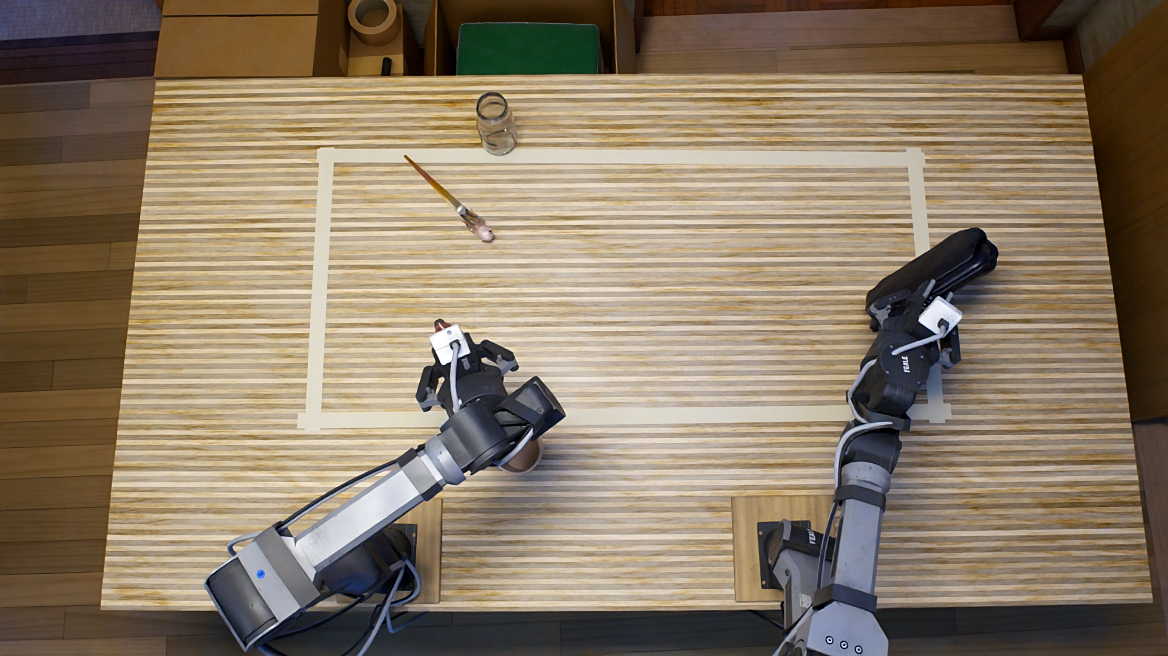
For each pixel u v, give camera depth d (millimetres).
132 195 2198
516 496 1283
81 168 2214
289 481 1289
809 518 1263
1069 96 1414
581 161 1393
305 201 1381
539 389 940
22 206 2193
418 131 1405
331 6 1809
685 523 1273
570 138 1402
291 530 1273
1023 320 1335
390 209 1378
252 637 825
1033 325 1333
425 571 1250
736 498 1270
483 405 898
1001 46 2274
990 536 1267
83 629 1974
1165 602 1975
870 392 1008
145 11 2309
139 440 1302
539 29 1978
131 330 1338
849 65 2264
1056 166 1388
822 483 1284
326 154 1398
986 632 1964
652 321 1337
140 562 1264
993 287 1346
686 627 1971
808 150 1395
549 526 1273
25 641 1969
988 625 1968
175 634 1972
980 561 1259
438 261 1359
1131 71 1936
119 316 2131
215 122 1411
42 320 2130
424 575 1249
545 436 1301
